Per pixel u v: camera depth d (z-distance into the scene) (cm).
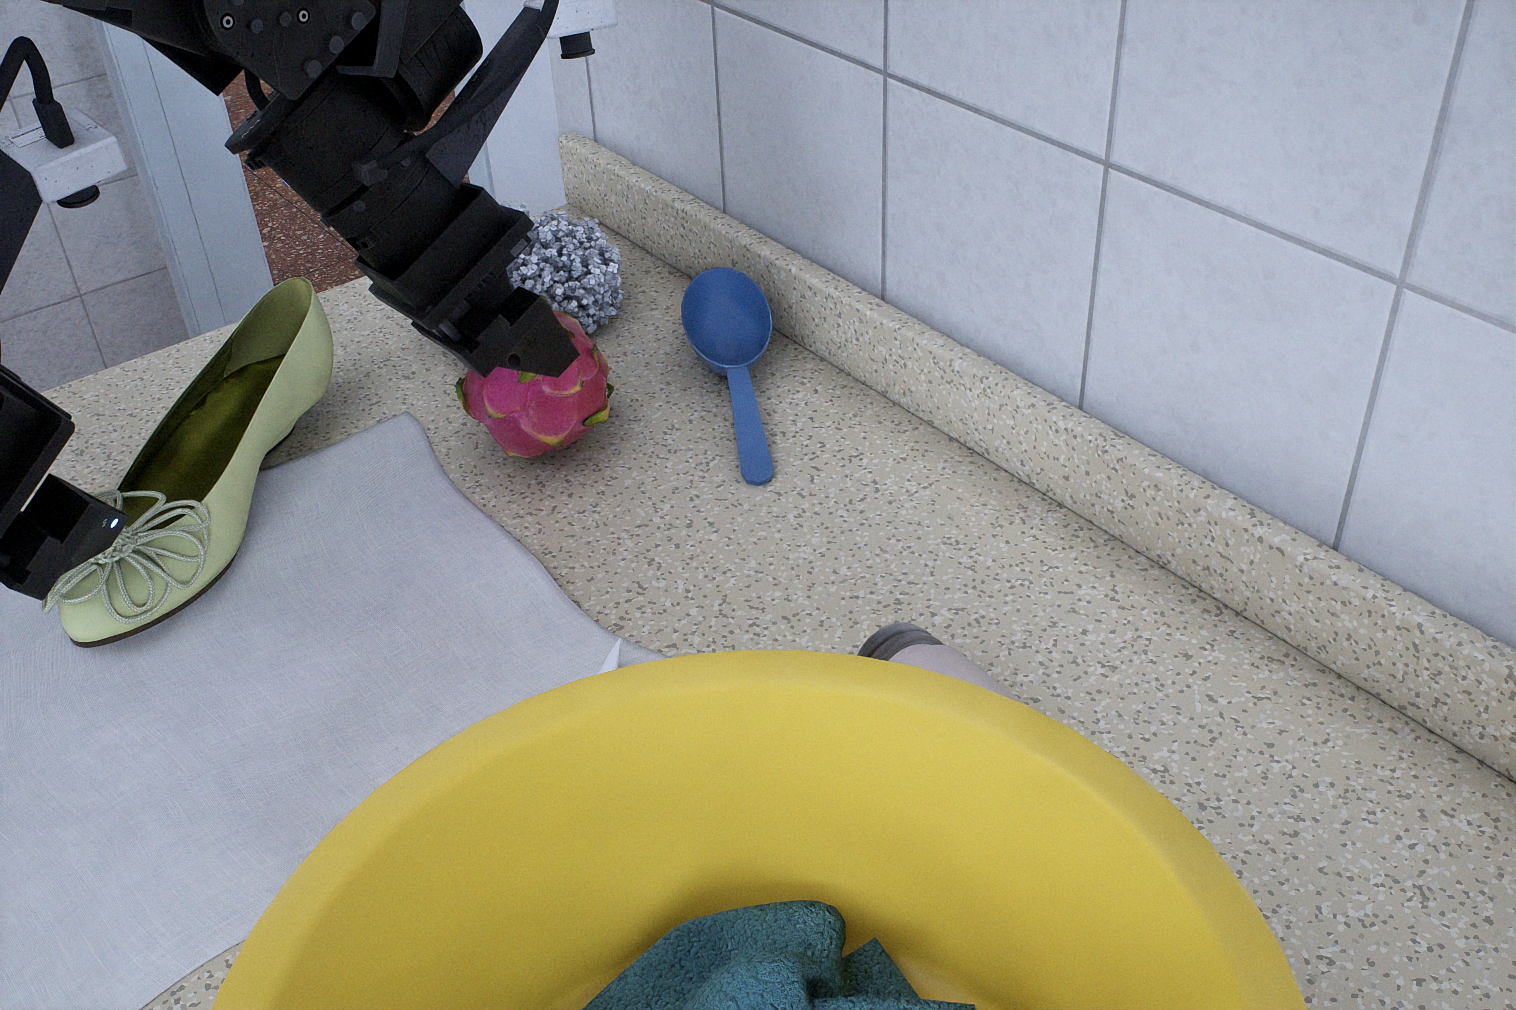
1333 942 54.4
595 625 69.5
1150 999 45.1
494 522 76.1
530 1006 51.8
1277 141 60.3
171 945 56.1
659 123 97.1
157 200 211.3
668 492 77.7
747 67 87.0
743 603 70.5
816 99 83.0
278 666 68.2
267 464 81.1
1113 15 64.3
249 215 220.7
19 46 56.0
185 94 206.8
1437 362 58.5
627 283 95.8
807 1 80.2
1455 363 57.9
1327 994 52.7
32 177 58.1
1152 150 65.6
